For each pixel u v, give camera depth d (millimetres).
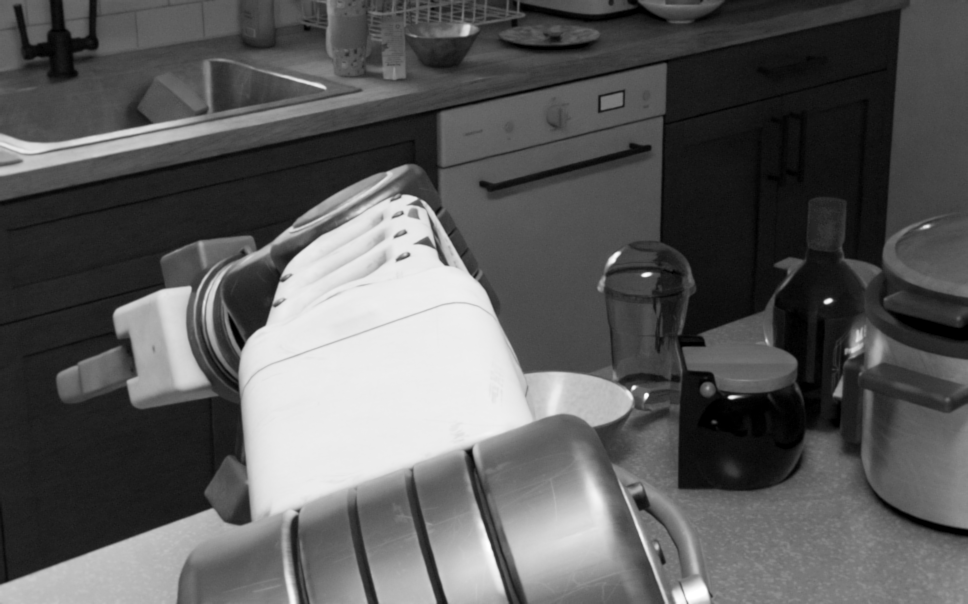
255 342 523
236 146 3059
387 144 3307
